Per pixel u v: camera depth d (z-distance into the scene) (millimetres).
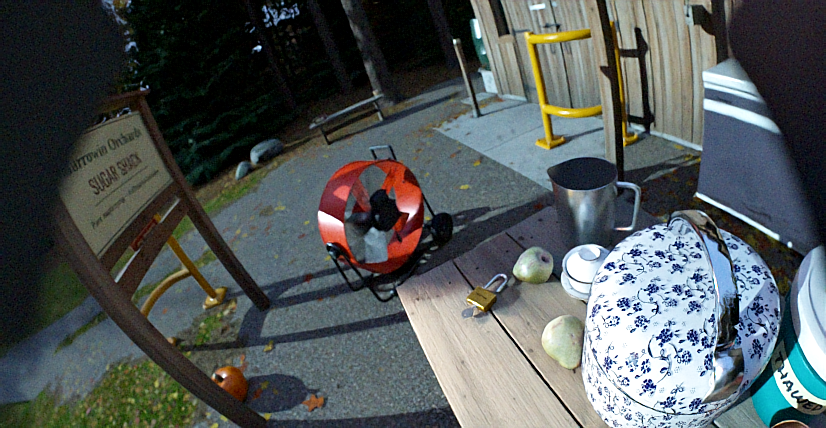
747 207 1176
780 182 911
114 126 1029
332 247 1624
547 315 526
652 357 209
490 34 4094
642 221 622
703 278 235
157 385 1582
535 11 3028
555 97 3533
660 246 296
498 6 3844
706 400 161
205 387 993
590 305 304
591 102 2999
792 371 150
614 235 623
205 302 2347
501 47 4028
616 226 591
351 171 1660
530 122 3469
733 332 162
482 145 3316
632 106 2489
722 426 226
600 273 318
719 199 1372
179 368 904
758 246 1081
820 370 99
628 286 276
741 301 192
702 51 1531
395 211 1788
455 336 557
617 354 239
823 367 96
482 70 5025
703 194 1488
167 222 1341
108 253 796
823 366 96
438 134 4061
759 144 985
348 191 1544
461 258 737
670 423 201
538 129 3234
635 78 2295
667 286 252
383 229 1744
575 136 2835
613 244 605
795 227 859
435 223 2014
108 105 993
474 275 676
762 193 1049
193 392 963
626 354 230
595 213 544
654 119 2295
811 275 168
